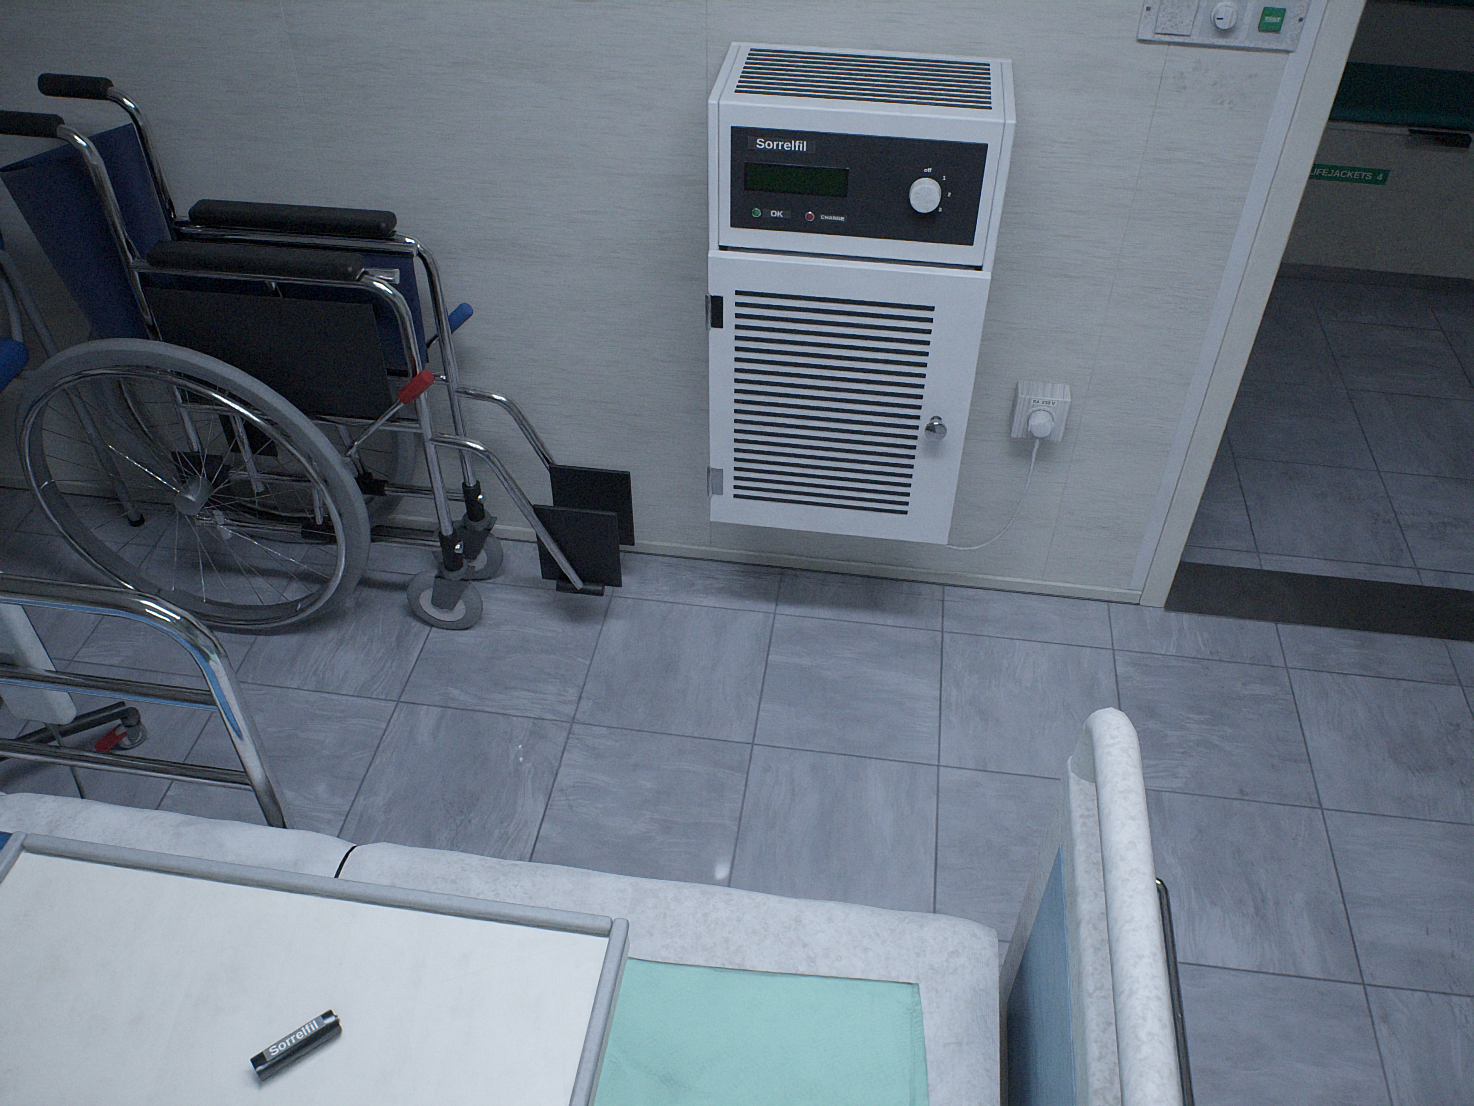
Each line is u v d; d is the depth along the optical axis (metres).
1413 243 2.979
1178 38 1.572
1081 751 0.898
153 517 2.407
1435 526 2.411
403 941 0.715
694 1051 0.937
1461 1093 1.570
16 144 1.935
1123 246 1.787
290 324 1.773
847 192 1.556
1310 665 2.133
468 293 2.007
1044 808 1.908
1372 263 3.030
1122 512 2.116
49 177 1.708
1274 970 1.703
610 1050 0.931
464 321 1.928
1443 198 2.892
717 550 2.305
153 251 1.717
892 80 1.550
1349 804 1.914
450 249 1.956
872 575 2.290
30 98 1.876
